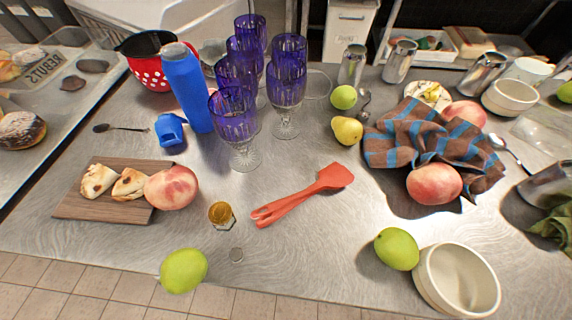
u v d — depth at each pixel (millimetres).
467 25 2258
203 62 676
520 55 1914
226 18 1116
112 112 628
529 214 451
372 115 616
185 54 423
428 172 421
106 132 575
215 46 723
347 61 612
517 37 2206
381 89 681
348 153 541
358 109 630
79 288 1156
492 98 597
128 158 518
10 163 529
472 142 526
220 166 521
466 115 512
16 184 496
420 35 2174
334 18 1764
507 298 368
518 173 506
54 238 428
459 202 466
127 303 1118
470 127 503
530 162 524
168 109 634
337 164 517
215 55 750
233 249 401
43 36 2457
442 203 438
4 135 504
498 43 2152
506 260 402
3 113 607
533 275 387
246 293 1139
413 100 602
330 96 663
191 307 1106
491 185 478
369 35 2382
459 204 464
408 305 363
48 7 2180
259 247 416
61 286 1161
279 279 386
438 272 383
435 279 377
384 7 2226
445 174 411
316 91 677
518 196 474
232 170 515
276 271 393
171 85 458
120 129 579
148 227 439
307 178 502
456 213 453
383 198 473
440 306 333
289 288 378
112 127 595
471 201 439
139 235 430
